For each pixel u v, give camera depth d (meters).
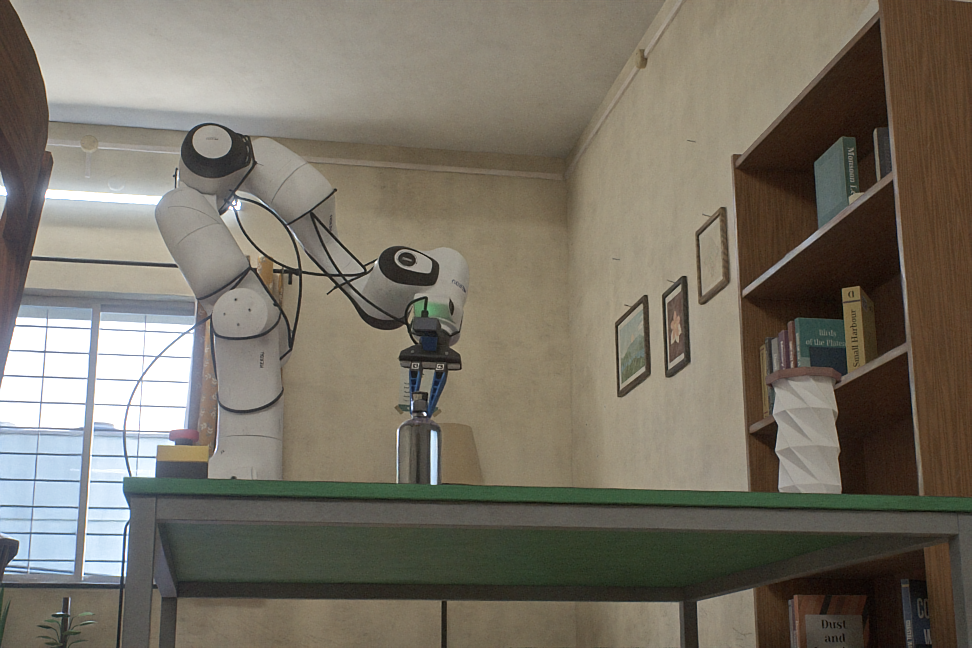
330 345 5.881
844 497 1.955
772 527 1.933
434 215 6.119
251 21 5.050
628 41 5.223
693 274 4.507
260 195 2.542
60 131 5.879
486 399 5.958
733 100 4.212
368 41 5.207
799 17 3.741
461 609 5.714
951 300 2.464
